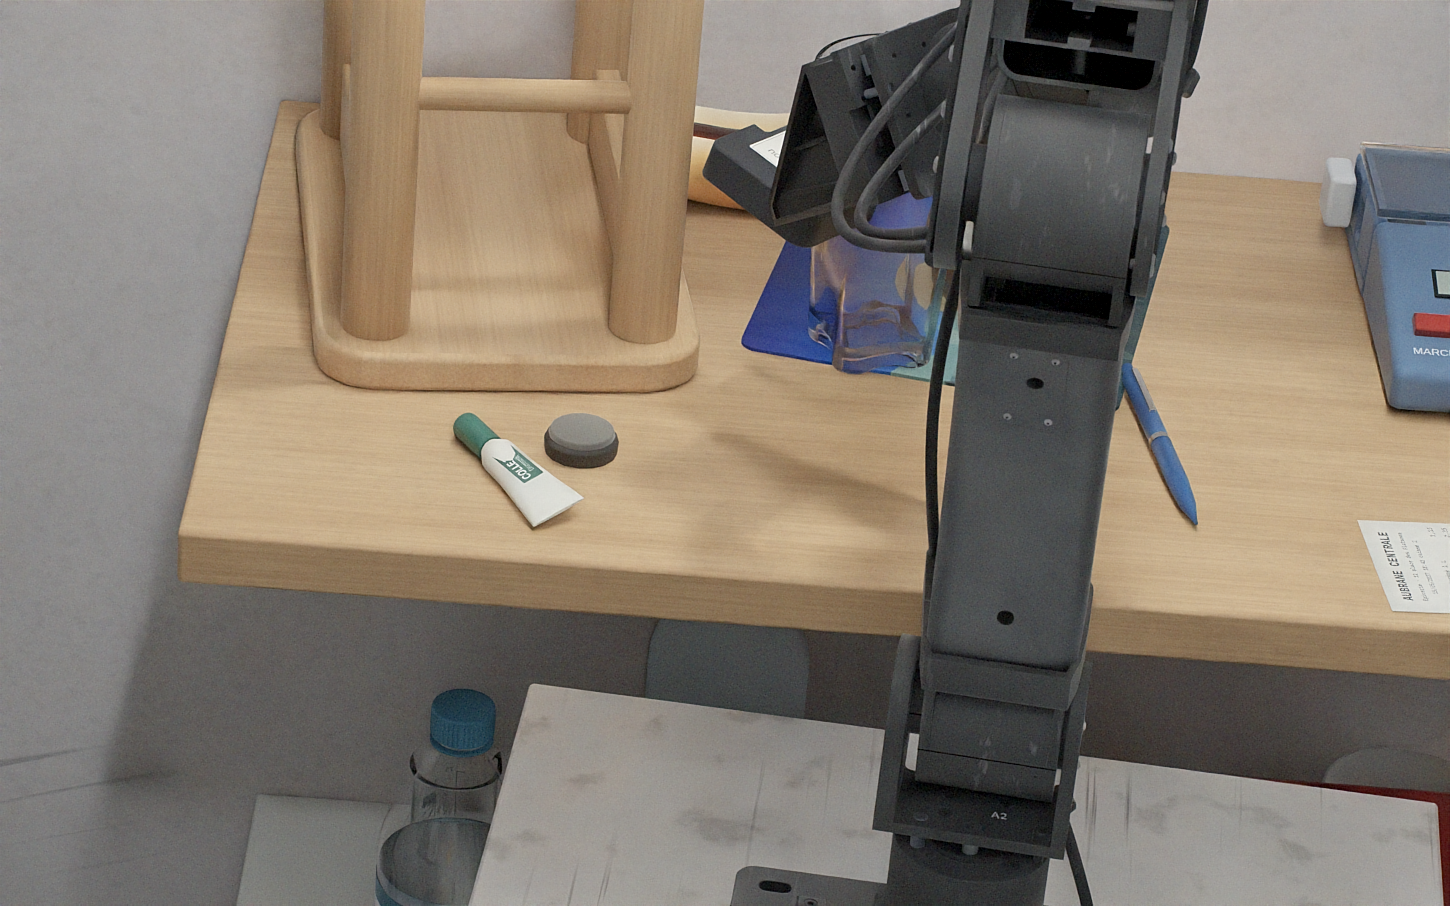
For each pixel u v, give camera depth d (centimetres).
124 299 243.0
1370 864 186.2
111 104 237.0
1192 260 228.7
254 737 257.7
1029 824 172.7
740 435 208.7
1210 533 204.4
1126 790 189.4
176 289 242.6
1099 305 159.3
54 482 249.0
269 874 252.5
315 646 254.4
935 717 170.0
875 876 182.3
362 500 200.5
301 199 223.9
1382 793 238.9
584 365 210.1
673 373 211.4
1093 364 157.1
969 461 162.5
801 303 220.5
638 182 207.4
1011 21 155.2
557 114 233.1
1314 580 201.4
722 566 198.1
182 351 244.6
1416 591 201.3
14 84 236.5
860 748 190.5
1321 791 190.7
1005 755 170.0
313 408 207.5
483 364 209.3
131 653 254.8
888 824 172.1
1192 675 254.7
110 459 248.2
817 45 234.7
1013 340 156.2
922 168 188.7
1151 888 183.2
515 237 220.3
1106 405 159.2
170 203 239.9
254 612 253.3
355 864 254.0
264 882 251.8
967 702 169.8
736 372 214.1
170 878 262.9
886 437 209.7
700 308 219.6
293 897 250.7
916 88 189.2
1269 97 235.9
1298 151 237.5
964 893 171.6
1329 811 189.4
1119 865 184.5
